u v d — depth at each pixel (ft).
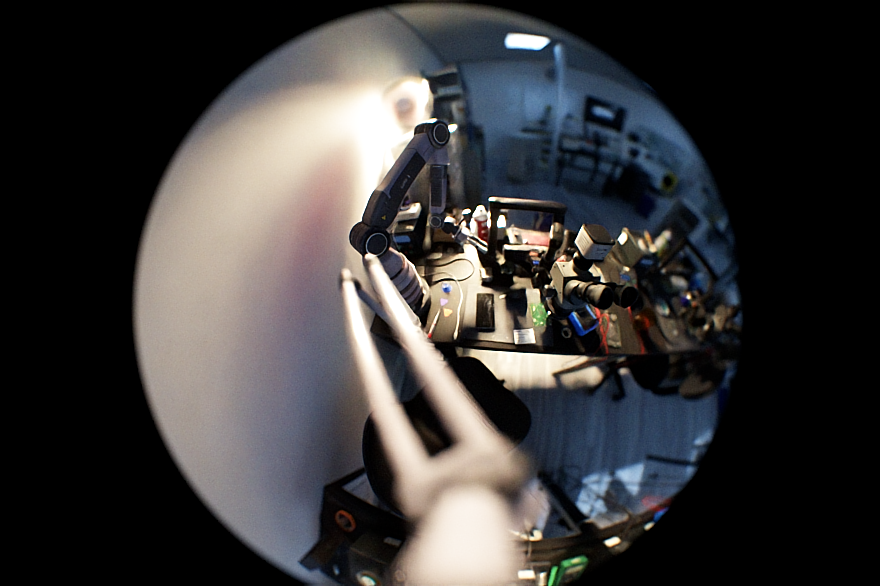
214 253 0.631
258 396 1.013
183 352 0.392
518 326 1.852
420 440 1.788
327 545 0.559
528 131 7.888
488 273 2.194
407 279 1.737
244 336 0.953
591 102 4.142
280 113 0.646
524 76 4.629
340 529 0.876
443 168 1.317
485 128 9.306
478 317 1.986
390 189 1.134
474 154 4.020
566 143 5.275
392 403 0.338
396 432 0.282
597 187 7.120
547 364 3.591
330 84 0.896
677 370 1.948
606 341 1.481
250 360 0.992
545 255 1.591
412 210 2.362
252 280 1.014
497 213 1.757
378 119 2.059
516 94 6.121
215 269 0.662
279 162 0.938
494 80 5.550
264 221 1.017
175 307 0.347
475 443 0.228
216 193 0.497
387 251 1.449
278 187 1.041
